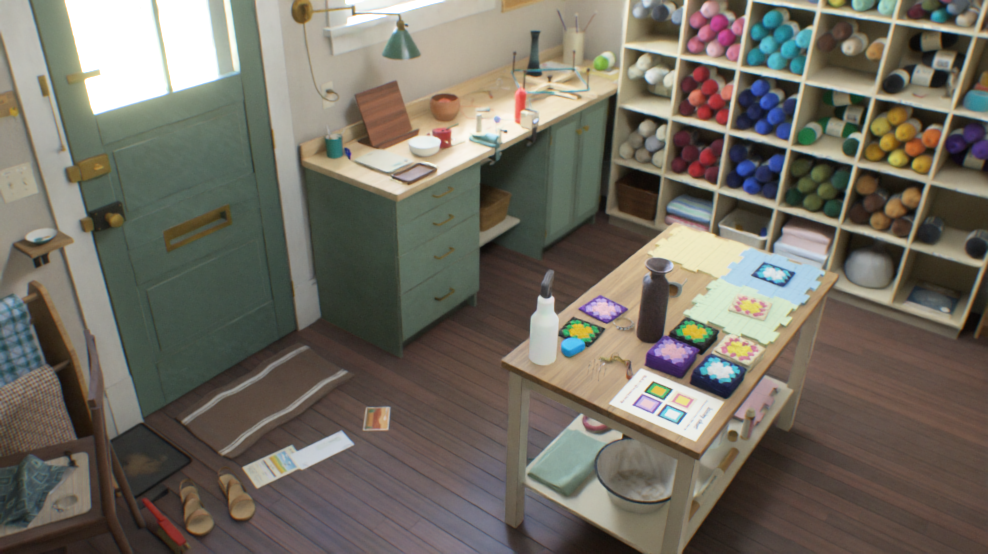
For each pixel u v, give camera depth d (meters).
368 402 3.631
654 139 4.720
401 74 4.119
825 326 4.201
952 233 4.150
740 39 4.283
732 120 4.361
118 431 3.406
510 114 4.274
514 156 4.528
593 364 2.644
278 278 3.869
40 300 2.760
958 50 3.878
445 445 3.404
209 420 3.501
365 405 3.614
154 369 3.461
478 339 4.055
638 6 4.425
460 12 4.301
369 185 3.513
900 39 3.885
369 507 3.108
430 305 3.936
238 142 3.433
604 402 2.483
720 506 3.140
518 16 4.756
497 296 4.396
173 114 3.140
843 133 4.266
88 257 3.048
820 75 4.094
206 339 3.637
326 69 3.710
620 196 4.999
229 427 3.468
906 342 4.090
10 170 2.733
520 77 4.647
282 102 3.543
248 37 3.297
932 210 4.243
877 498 3.190
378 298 3.826
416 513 3.089
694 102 4.442
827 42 3.906
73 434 2.904
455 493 3.176
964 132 3.730
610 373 2.605
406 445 3.401
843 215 4.179
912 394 3.740
